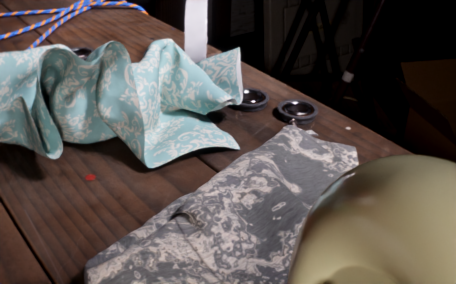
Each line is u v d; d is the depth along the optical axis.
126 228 0.340
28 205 0.355
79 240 0.328
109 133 0.422
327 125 0.458
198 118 0.447
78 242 0.326
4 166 0.393
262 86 0.519
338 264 0.135
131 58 0.571
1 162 0.398
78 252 0.319
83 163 0.400
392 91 2.380
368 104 1.286
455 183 0.101
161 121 0.449
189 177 0.389
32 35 0.631
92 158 0.406
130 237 0.309
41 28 0.653
